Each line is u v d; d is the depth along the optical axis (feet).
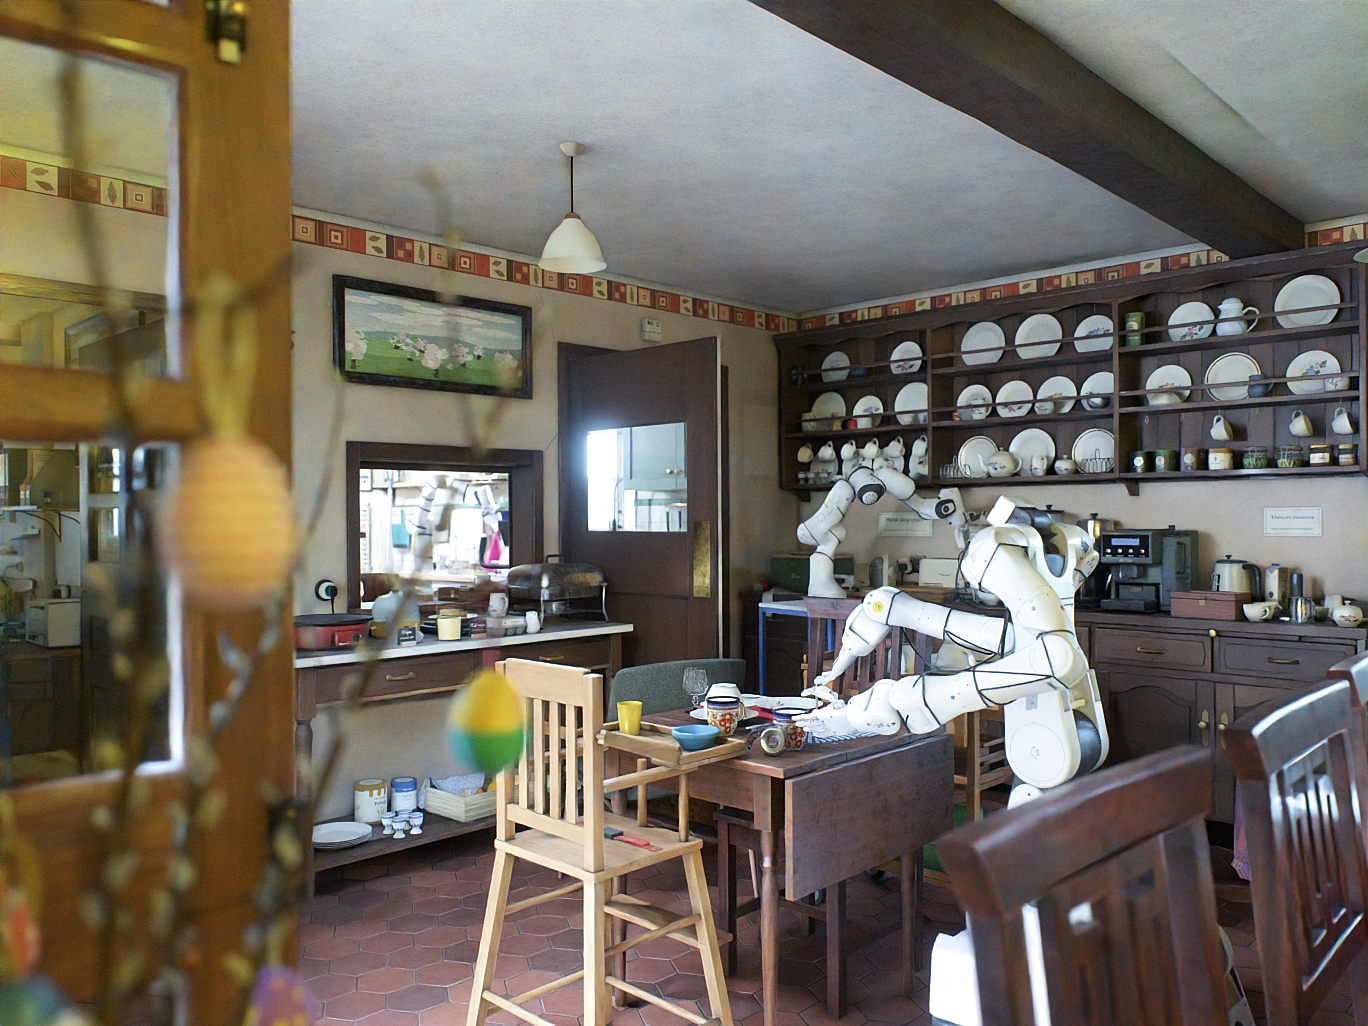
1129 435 15.678
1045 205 13.433
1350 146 11.302
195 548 1.131
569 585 14.468
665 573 15.087
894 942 10.652
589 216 13.806
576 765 7.404
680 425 21.243
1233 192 12.190
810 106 10.144
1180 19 8.382
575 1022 9.001
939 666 10.638
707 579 14.502
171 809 1.972
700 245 15.320
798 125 10.636
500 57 9.014
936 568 17.466
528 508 15.944
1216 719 13.531
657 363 15.174
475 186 12.521
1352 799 5.015
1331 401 13.959
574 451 16.488
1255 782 4.128
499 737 1.846
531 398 15.781
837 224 14.261
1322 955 4.438
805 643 18.190
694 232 14.618
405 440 14.358
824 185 12.574
